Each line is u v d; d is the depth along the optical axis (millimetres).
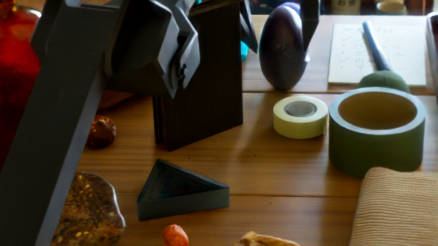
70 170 732
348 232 1007
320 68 1279
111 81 824
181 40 836
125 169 1111
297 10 1340
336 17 1394
